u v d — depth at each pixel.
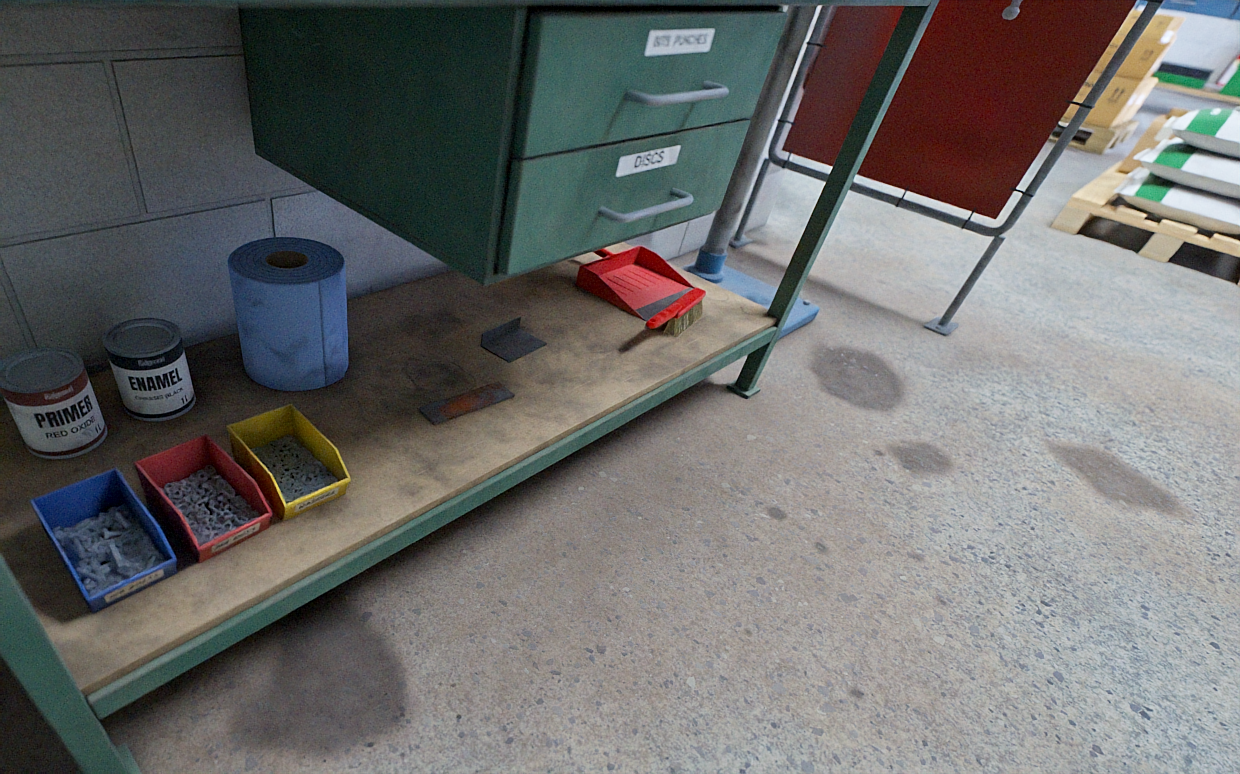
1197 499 1.559
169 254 1.132
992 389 1.853
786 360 1.859
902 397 1.771
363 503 0.966
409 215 0.833
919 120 1.943
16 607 0.592
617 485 1.388
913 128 1.961
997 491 1.503
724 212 1.962
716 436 1.554
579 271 1.557
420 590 1.134
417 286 1.495
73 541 0.822
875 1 1.000
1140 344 2.179
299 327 1.071
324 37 0.812
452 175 0.747
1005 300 2.341
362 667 1.015
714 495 1.395
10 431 1.009
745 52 0.838
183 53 0.980
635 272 1.661
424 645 1.054
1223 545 1.441
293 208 1.238
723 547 1.283
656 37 0.713
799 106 2.158
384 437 1.084
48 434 0.943
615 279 1.618
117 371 1.003
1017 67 1.745
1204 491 1.586
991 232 1.918
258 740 0.916
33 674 0.649
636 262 1.706
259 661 1.005
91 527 0.853
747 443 1.545
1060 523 1.440
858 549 1.316
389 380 1.207
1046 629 1.208
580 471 1.410
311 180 0.967
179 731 0.915
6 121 0.886
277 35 0.882
